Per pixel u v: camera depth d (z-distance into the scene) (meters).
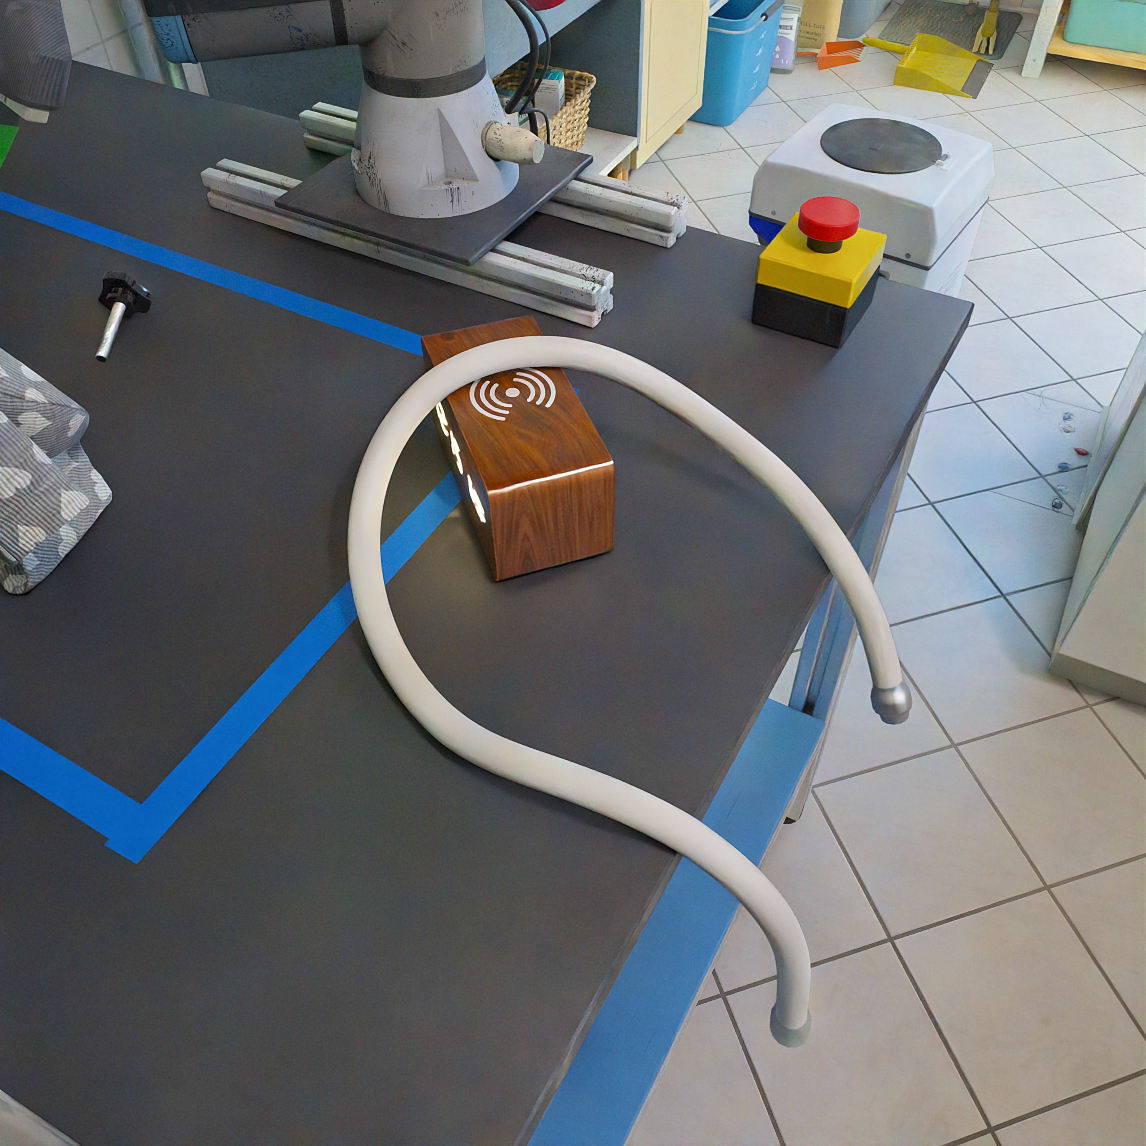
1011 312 1.985
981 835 1.242
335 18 0.669
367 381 0.691
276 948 0.431
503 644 0.538
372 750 0.495
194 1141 0.382
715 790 0.493
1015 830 1.247
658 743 0.496
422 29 0.685
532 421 0.550
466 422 0.550
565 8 1.665
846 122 1.627
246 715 0.509
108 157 0.914
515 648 0.537
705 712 0.508
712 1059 1.073
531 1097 0.391
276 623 0.550
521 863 0.455
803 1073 1.063
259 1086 0.394
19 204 0.858
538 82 0.823
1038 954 1.144
